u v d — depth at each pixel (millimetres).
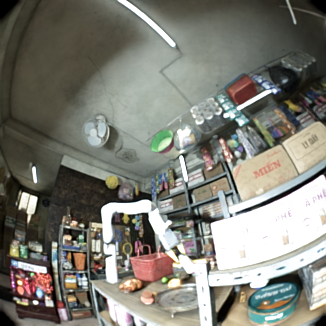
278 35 585
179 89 1439
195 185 2227
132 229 2457
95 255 1534
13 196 2301
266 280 307
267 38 691
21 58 482
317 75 776
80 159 2202
